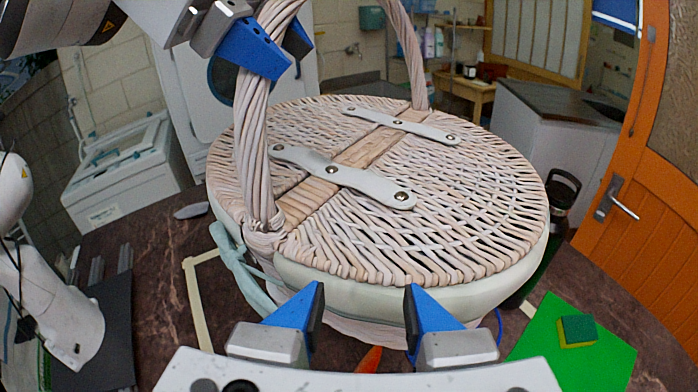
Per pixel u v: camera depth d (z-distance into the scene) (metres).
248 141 0.124
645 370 0.226
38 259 0.243
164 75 0.821
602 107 1.293
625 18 1.062
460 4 1.967
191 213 0.679
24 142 0.814
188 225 0.664
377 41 1.825
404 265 0.128
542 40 1.751
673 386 0.140
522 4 1.739
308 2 0.952
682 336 0.284
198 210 0.684
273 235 0.144
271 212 0.143
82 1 0.101
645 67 0.350
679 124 0.307
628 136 0.467
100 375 0.279
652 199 0.435
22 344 0.730
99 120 1.130
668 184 0.374
